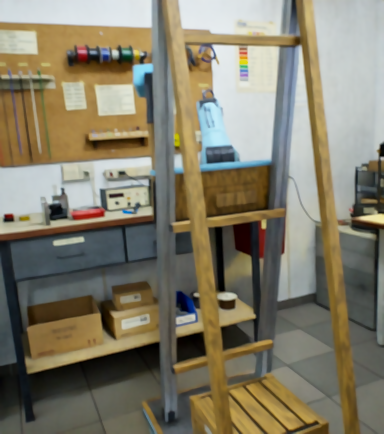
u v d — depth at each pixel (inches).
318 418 54.79
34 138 89.45
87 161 95.04
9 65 85.49
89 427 76.48
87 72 91.35
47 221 74.64
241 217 56.72
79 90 91.28
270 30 106.92
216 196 57.98
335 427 72.33
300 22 49.94
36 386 90.89
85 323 83.67
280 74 54.55
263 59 107.44
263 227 96.24
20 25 85.10
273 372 90.32
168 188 52.87
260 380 64.78
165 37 46.70
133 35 93.76
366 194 127.76
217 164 57.44
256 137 110.37
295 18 51.80
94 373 94.59
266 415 56.04
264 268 64.71
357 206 111.72
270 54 107.97
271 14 106.39
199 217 44.36
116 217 79.49
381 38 118.46
